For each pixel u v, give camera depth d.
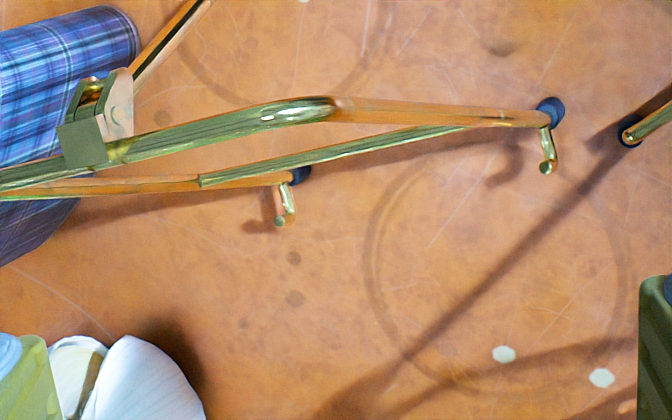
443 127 0.222
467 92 0.273
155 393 0.308
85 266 0.345
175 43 0.193
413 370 0.295
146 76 0.184
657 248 0.256
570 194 0.265
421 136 0.225
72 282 0.349
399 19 0.278
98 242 0.340
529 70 0.264
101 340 0.348
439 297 0.287
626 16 0.249
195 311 0.327
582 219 0.264
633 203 0.257
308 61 0.293
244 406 0.326
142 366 0.312
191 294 0.327
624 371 0.265
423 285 0.289
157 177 0.241
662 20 0.245
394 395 0.300
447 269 0.285
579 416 0.274
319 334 0.308
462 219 0.280
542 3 0.259
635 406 0.265
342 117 0.161
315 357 0.310
